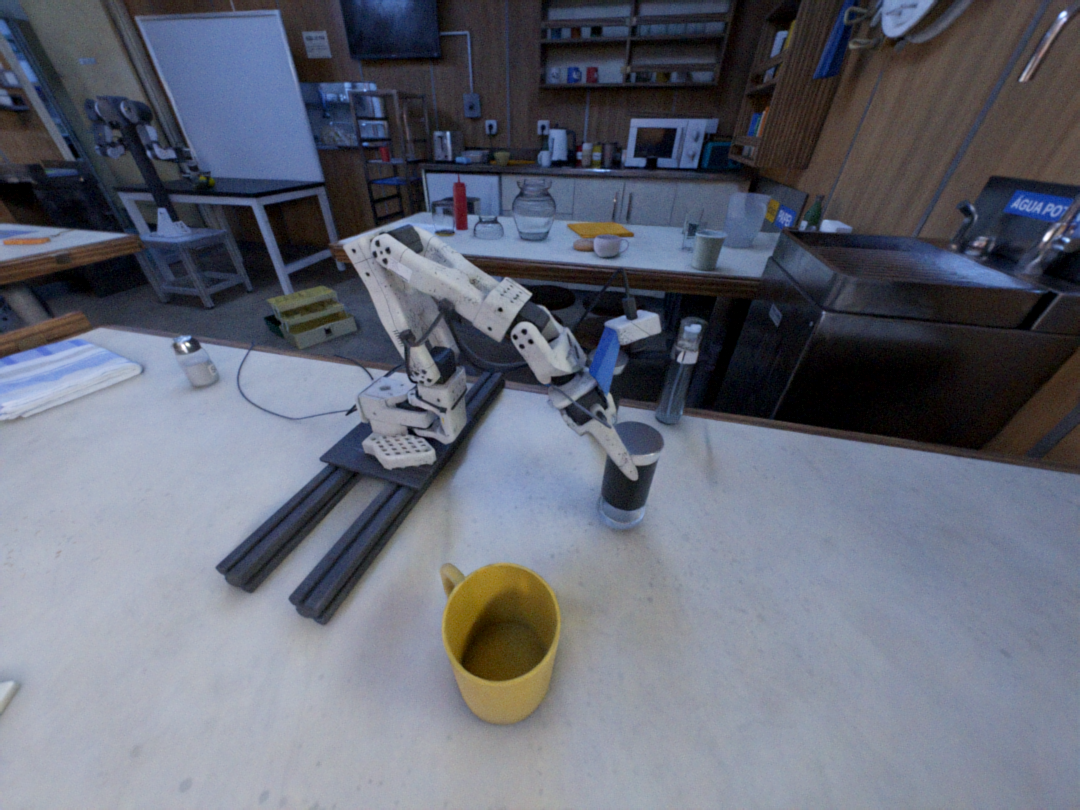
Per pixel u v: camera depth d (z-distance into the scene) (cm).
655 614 34.6
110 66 332.0
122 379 65.0
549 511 43.8
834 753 27.0
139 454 50.7
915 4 98.8
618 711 28.8
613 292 191.7
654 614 34.6
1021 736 27.8
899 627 33.9
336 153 339.0
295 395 62.2
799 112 157.1
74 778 25.5
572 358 34.3
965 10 92.1
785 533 41.7
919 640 33.0
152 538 40.4
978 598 36.1
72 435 53.6
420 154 322.6
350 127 588.7
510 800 24.9
